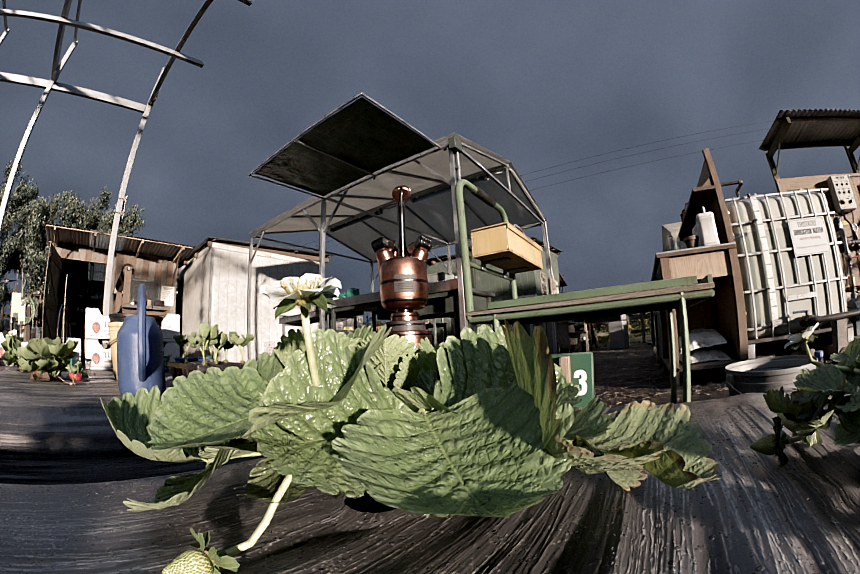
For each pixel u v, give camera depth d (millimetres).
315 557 118
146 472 382
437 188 4584
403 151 2915
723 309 1958
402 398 138
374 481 80
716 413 257
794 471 105
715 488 128
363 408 126
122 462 355
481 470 96
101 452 328
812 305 1349
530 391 109
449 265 6056
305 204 4008
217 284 5460
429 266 7787
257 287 6186
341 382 129
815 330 1313
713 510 110
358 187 3961
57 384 450
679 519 114
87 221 28728
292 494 120
